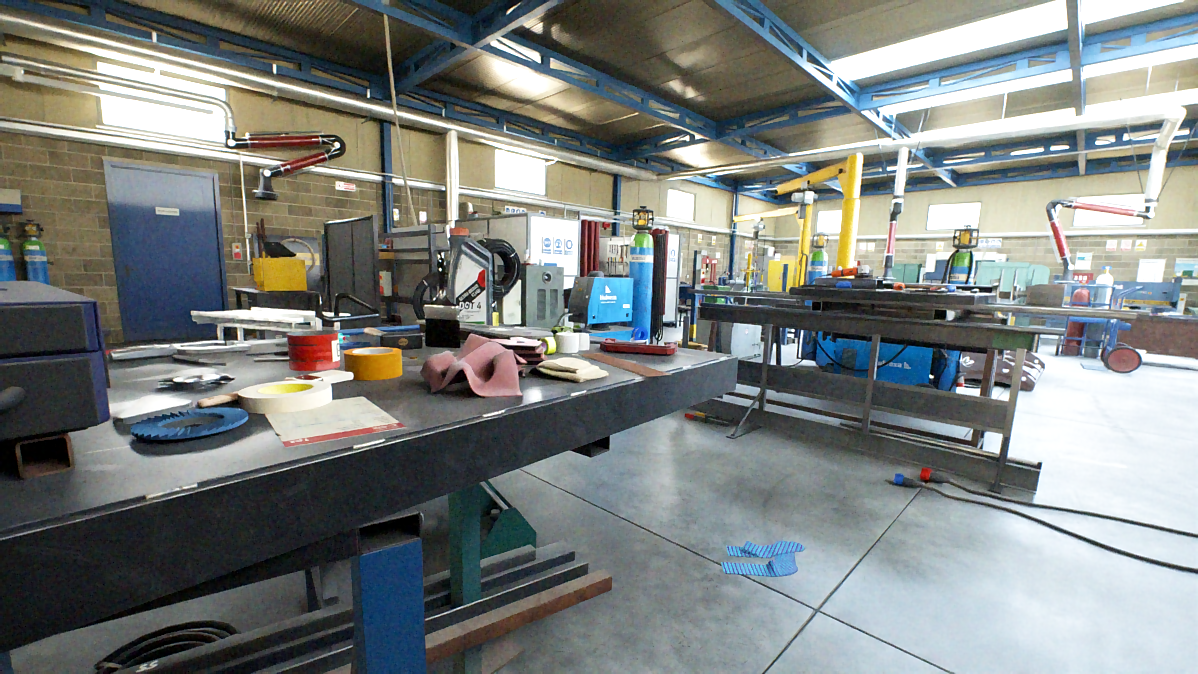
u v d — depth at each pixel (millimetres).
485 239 5123
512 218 8437
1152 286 12302
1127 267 14092
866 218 18777
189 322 7793
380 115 8964
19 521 419
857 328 3842
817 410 4075
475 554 1390
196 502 500
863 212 18828
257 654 1181
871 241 18710
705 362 1331
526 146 11212
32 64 5948
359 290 3809
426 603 1402
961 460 3157
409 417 754
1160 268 13638
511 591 1446
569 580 1564
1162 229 13558
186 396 831
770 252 20432
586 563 1593
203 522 507
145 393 841
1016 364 2893
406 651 699
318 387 818
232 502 524
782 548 2226
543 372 1055
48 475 510
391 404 823
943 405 3188
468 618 1379
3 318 467
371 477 641
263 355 1224
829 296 3752
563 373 1038
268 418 725
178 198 7492
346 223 3864
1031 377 6118
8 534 405
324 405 801
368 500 642
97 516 443
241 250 8056
